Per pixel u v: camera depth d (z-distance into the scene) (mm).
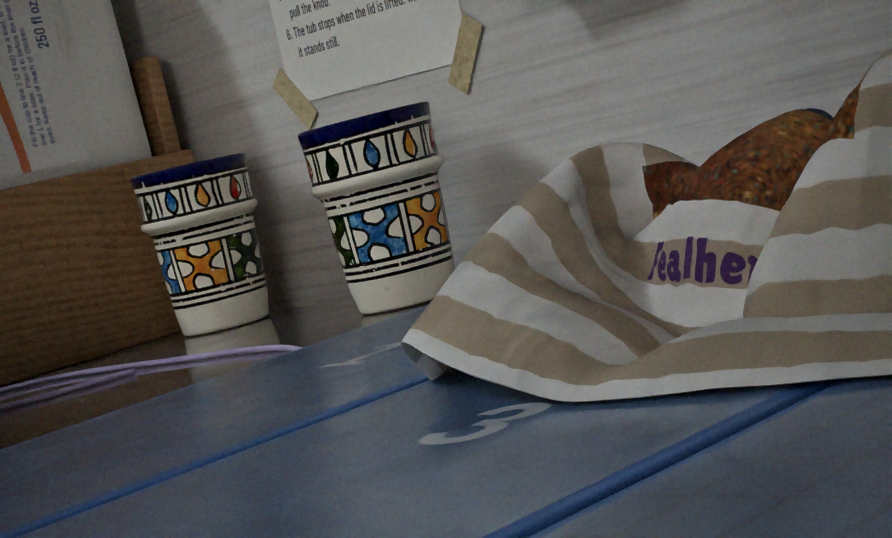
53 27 1183
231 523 425
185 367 929
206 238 1100
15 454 666
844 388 409
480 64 1012
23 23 1167
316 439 525
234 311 1109
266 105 1182
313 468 475
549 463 405
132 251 1178
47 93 1172
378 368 661
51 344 1129
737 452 369
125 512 478
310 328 980
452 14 1018
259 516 426
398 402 560
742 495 331
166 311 1192
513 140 1006
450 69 1033
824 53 829
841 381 420
